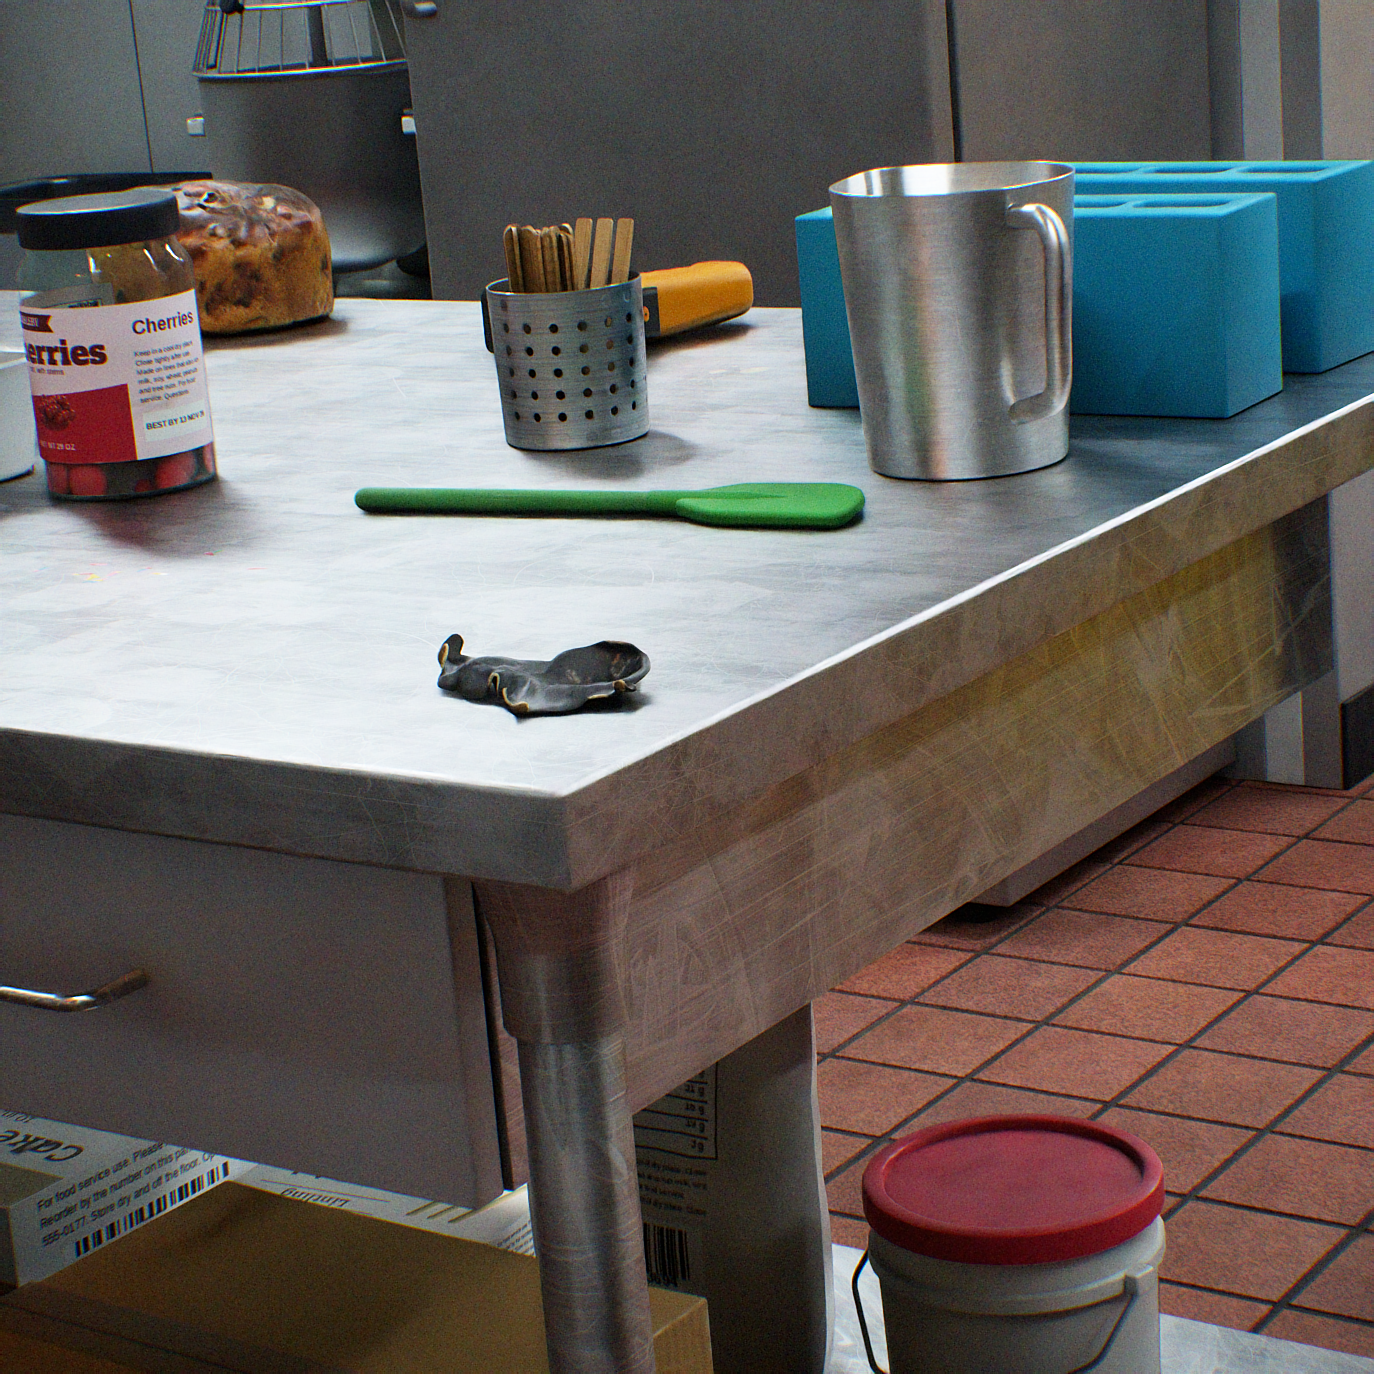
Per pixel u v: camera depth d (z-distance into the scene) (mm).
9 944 1401
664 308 2070
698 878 1391
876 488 1606
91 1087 1395
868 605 1382
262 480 1755
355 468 1766
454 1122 1281
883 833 1515
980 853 1593
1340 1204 2892
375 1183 1314
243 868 1310
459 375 2027
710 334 2099
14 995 1349
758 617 1378
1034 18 3496
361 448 1820
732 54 3454
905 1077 3250
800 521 1531
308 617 1445
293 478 1753
